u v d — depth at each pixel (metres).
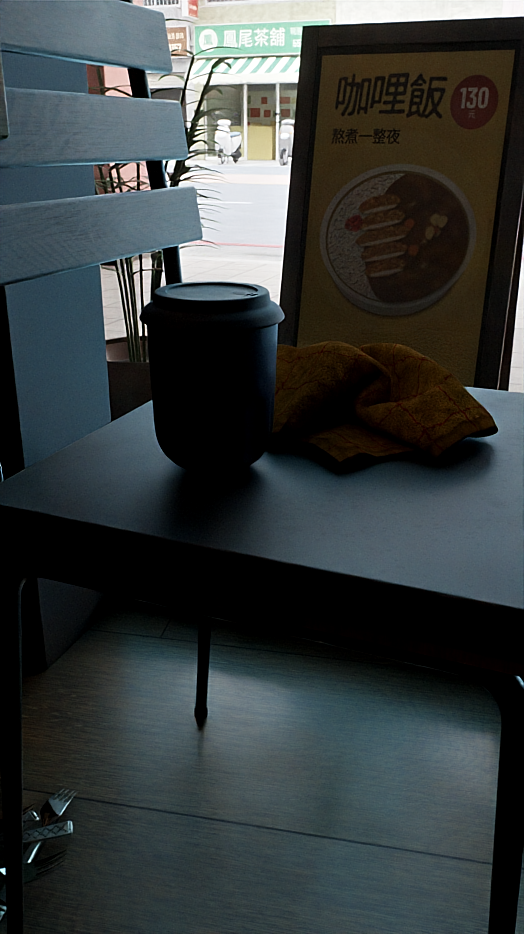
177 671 1.130
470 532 0.494
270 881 0.812
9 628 0.593
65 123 0.620
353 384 0.648
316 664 1.146
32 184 0.962
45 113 0.599
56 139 0.611
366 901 0.791
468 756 0.976
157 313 0.525
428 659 0.465
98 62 0.667
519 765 0.465
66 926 0.765
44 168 0.979
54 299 1.033
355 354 0.646
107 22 0.673
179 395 0.536
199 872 0.821
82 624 1.205
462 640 0.432
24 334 0.985
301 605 0.462
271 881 0.812
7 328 0.957
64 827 0.856
